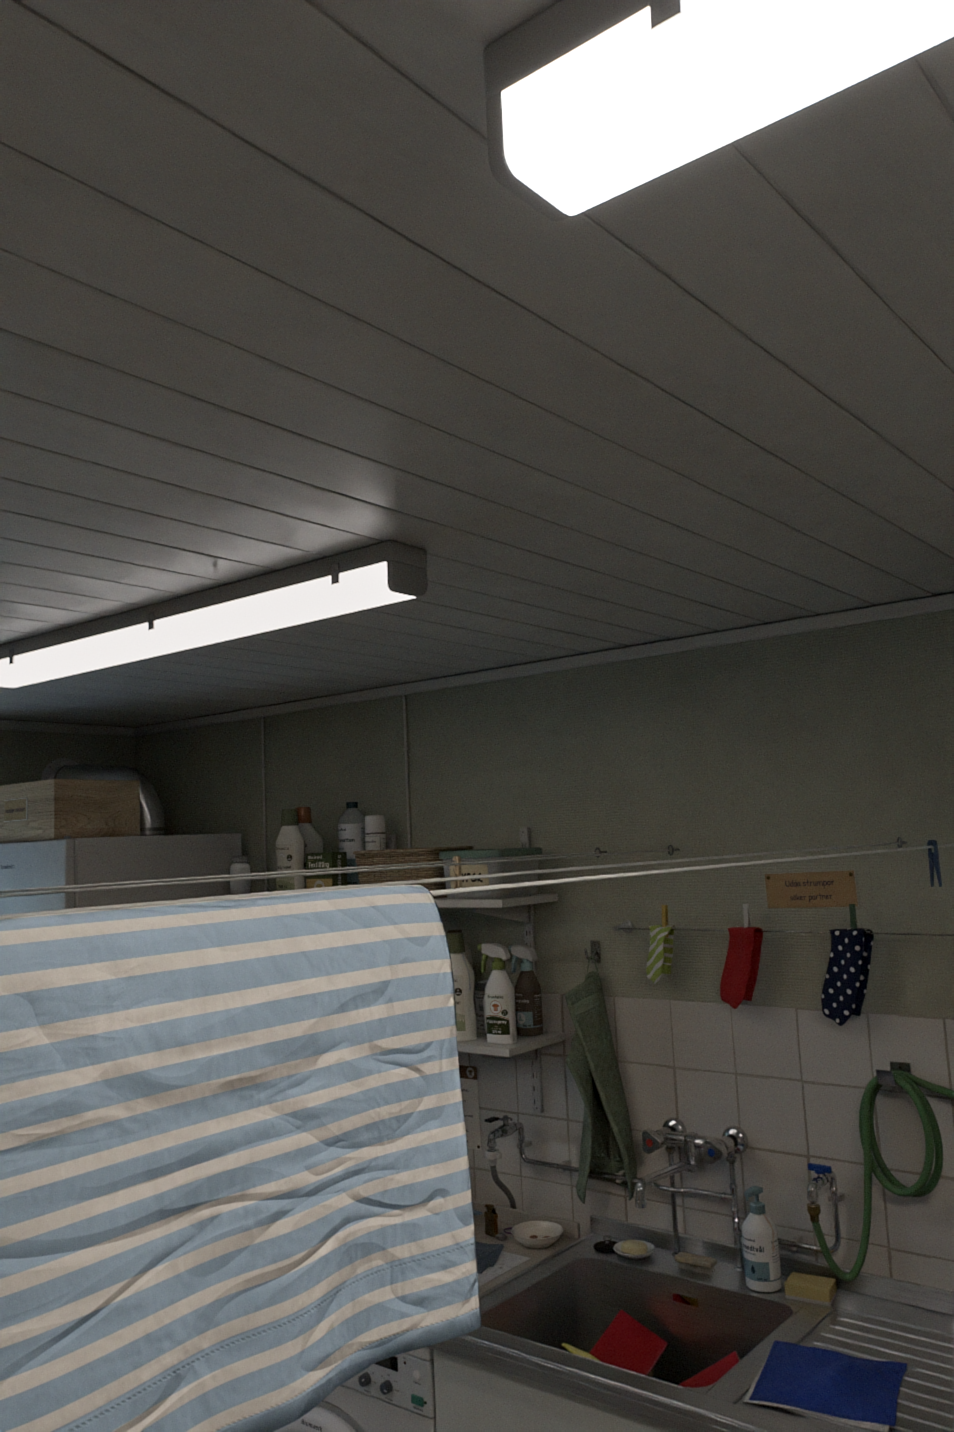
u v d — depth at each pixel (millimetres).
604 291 960
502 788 2963
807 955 2422
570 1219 2750
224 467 1353
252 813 3580
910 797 2309
